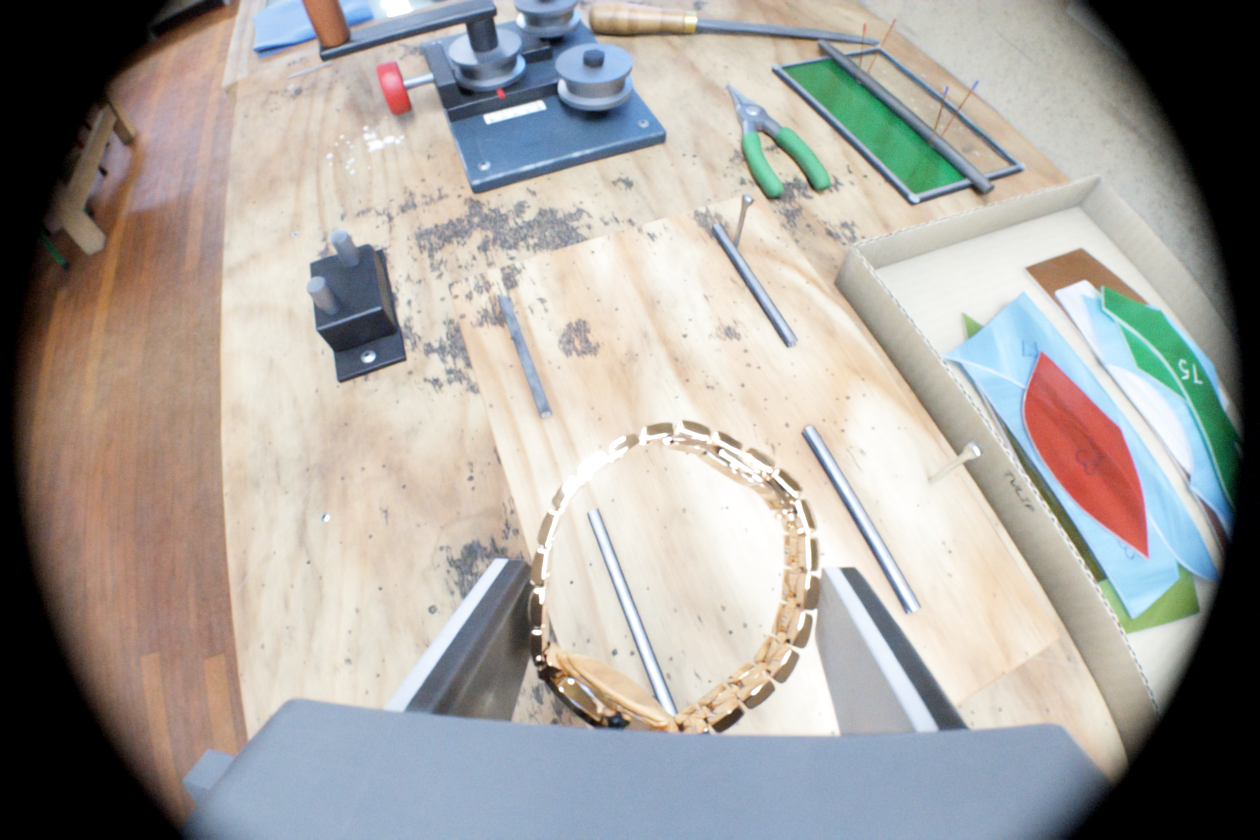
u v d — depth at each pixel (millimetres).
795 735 54
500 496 286
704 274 332
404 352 326
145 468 1243
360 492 288
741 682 117
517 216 385
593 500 265
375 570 268
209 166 1810
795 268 334
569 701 101
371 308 310
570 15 457
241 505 285
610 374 299
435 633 254
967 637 231
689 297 324
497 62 401
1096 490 264
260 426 308
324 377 323
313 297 293
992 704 233
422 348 332
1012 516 264
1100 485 265
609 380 297
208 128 1935
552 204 390
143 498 1205
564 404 290
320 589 264
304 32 564
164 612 1077
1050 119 408
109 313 1492
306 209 396
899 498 263
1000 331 314
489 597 105
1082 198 379
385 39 368
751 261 337
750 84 463
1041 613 234
